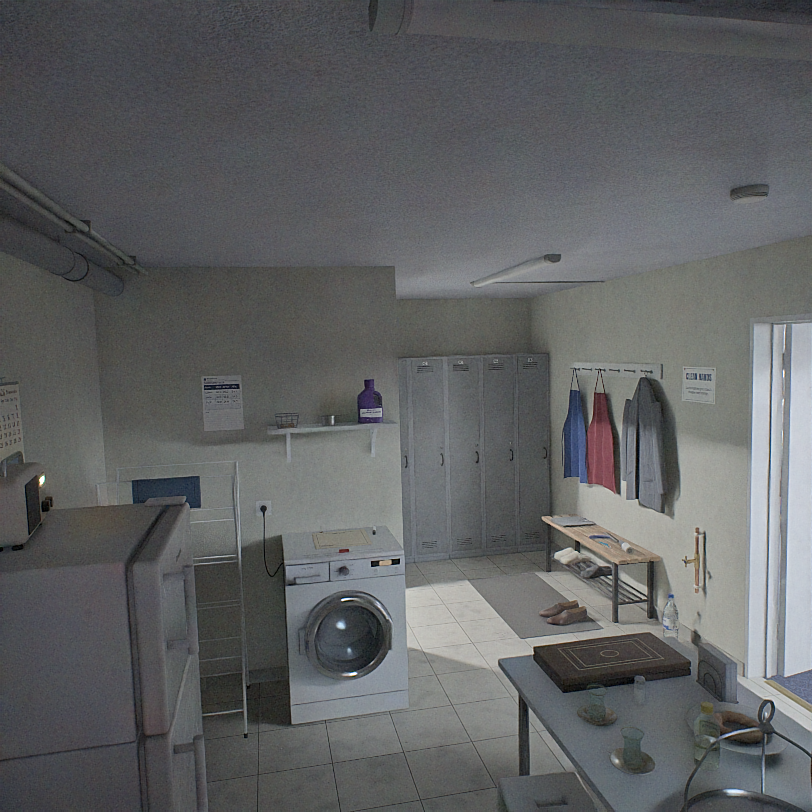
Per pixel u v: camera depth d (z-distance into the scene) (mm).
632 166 1770
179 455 3499
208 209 2127
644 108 1340
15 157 1533
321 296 3584
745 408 3470
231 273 3479
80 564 1257
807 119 1436
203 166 1651
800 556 3522
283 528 3643
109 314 3374
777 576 3533
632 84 1215
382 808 2627
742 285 3450
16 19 921
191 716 1642
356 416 3676
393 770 2864
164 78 1128
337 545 3371
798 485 3477
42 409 2512
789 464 3441
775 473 3479
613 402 4788
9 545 1353
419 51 1056
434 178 1831
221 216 2238
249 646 3657
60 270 2420
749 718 1851
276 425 3590
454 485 5684
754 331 3385
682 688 2078
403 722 3234
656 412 4089
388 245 2945
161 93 1191
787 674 3549
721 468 3676
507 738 3075
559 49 1064
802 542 3520
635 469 4467
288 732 3178
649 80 1199
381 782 2787
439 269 3858
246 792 2749
